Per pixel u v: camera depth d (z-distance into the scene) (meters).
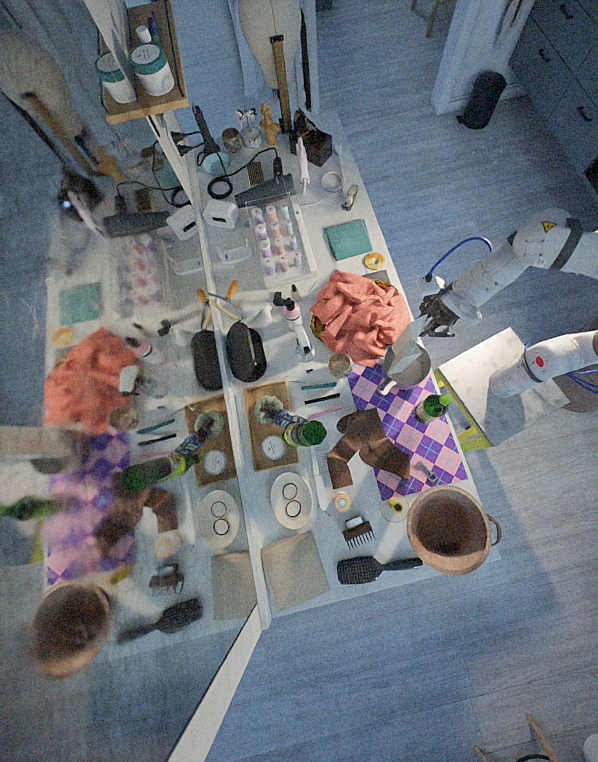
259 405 1.025
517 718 1.448
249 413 1.039
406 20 2.870
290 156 1.353
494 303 2.036
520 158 2.356
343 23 2.906
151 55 0.803
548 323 1.978
